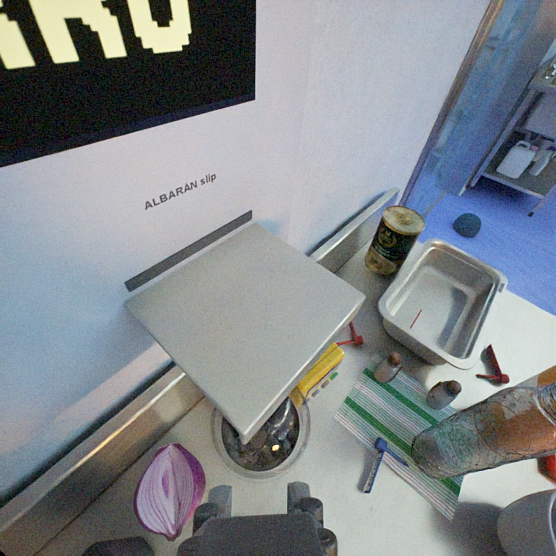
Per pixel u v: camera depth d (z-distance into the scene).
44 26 0.060
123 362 0.141
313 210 0.425
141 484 0.285
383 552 0.311
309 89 0.271
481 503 0.349
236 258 0.143
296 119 0.142
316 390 0.397
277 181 0.159
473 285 0.576
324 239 0.529
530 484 0.367
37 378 0.107
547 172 2.688
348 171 0.446
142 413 0.295
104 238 0.098
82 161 0.080
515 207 2.581
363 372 0.446
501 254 2.103
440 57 0.484
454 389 0.380
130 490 0.325
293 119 0.140
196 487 0.288
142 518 0.270
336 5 0.239
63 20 0.062
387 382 0.426
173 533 0.277
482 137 2.242
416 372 0.456
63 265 0.092
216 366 0.105
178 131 0.097
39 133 0.069
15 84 0.062
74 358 0.116
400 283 0.496
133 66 0.076
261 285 0.133
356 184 0.503
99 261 0.101
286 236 0.204
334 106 0.319
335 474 0.354
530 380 0.358
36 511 0.245
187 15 0.080
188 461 0.302
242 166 0.131
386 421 0.400
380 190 0.638
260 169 0.142
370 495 0.343
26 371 0.102
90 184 0.085
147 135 0.090
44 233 0.082
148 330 0.113
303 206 0.394
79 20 0.064
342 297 0.133
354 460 0.366
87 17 0.065
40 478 0.249
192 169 0.110
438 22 0.406
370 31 0.295
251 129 0.123
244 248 0.148
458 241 2.156
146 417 0.306
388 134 0.492
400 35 0.345
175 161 0.103
